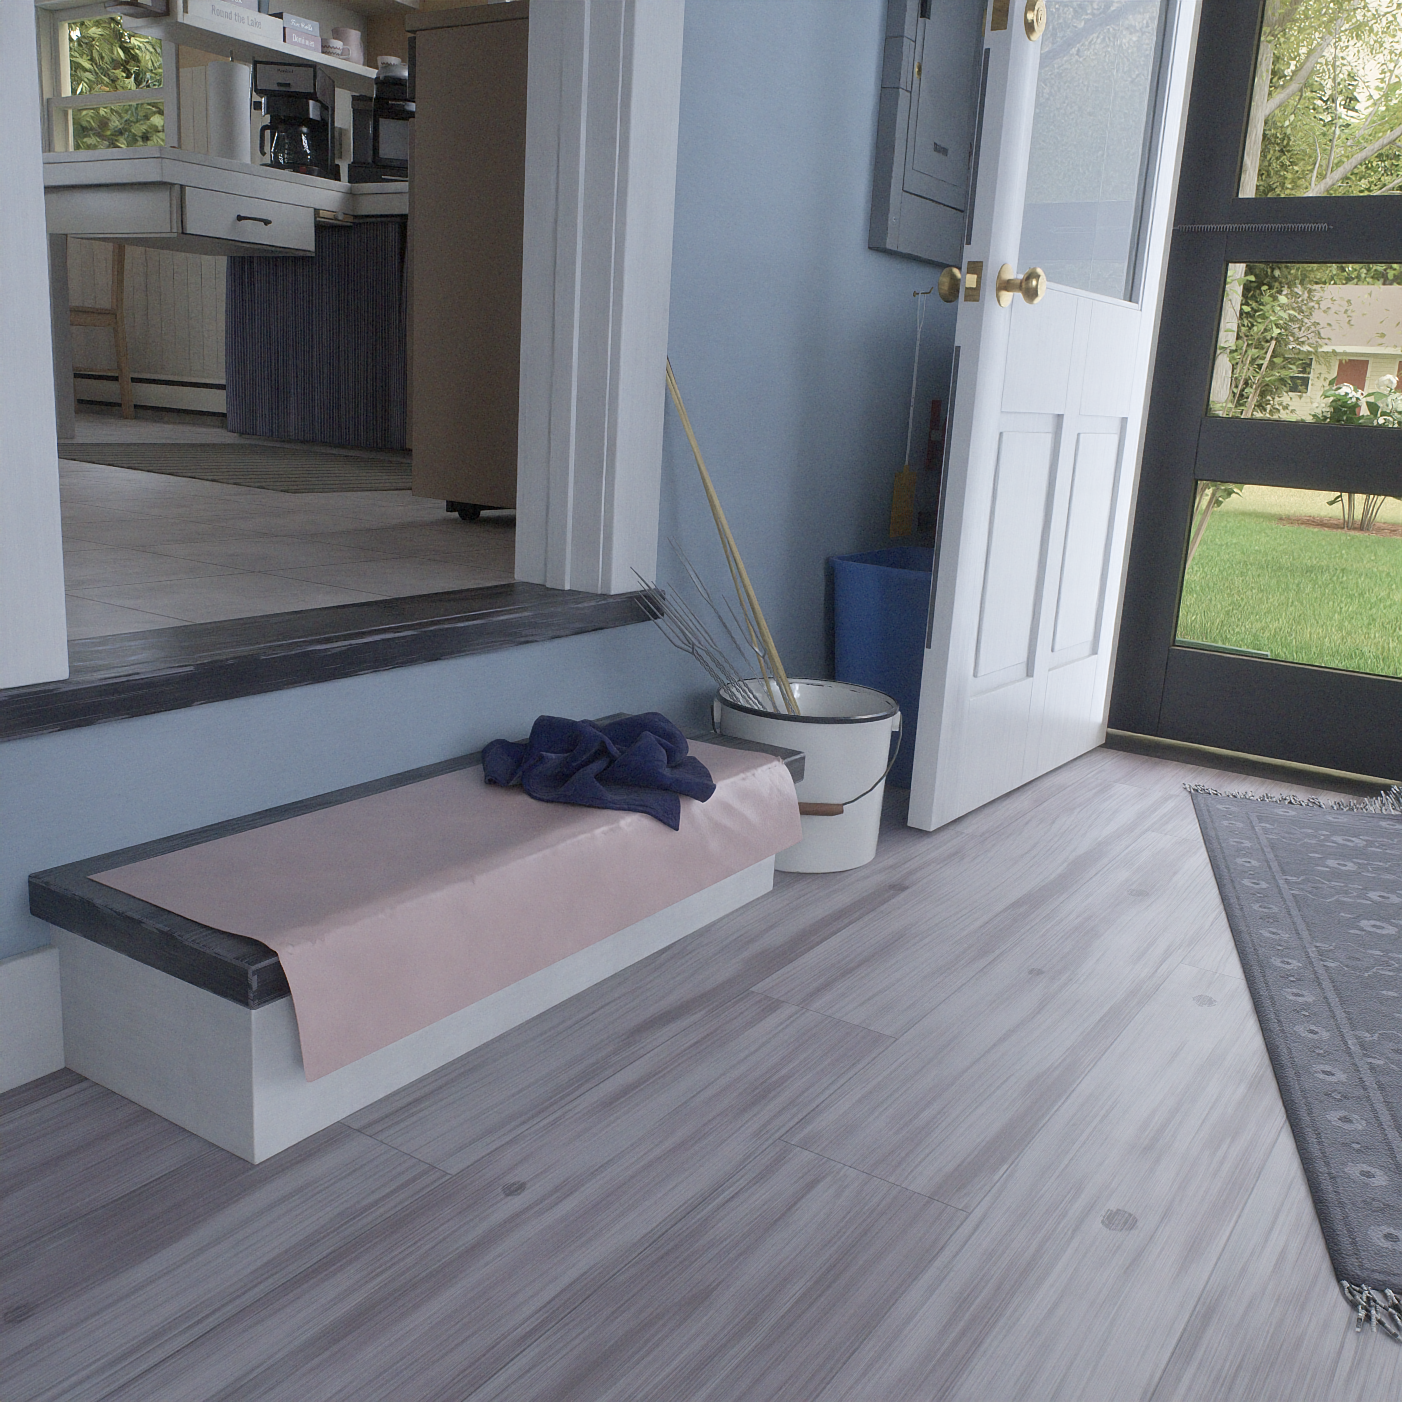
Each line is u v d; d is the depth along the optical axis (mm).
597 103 1790
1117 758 2732
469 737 1750
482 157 2515
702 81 1917
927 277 2621
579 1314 1018
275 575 1915
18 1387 913
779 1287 1062
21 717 1197
